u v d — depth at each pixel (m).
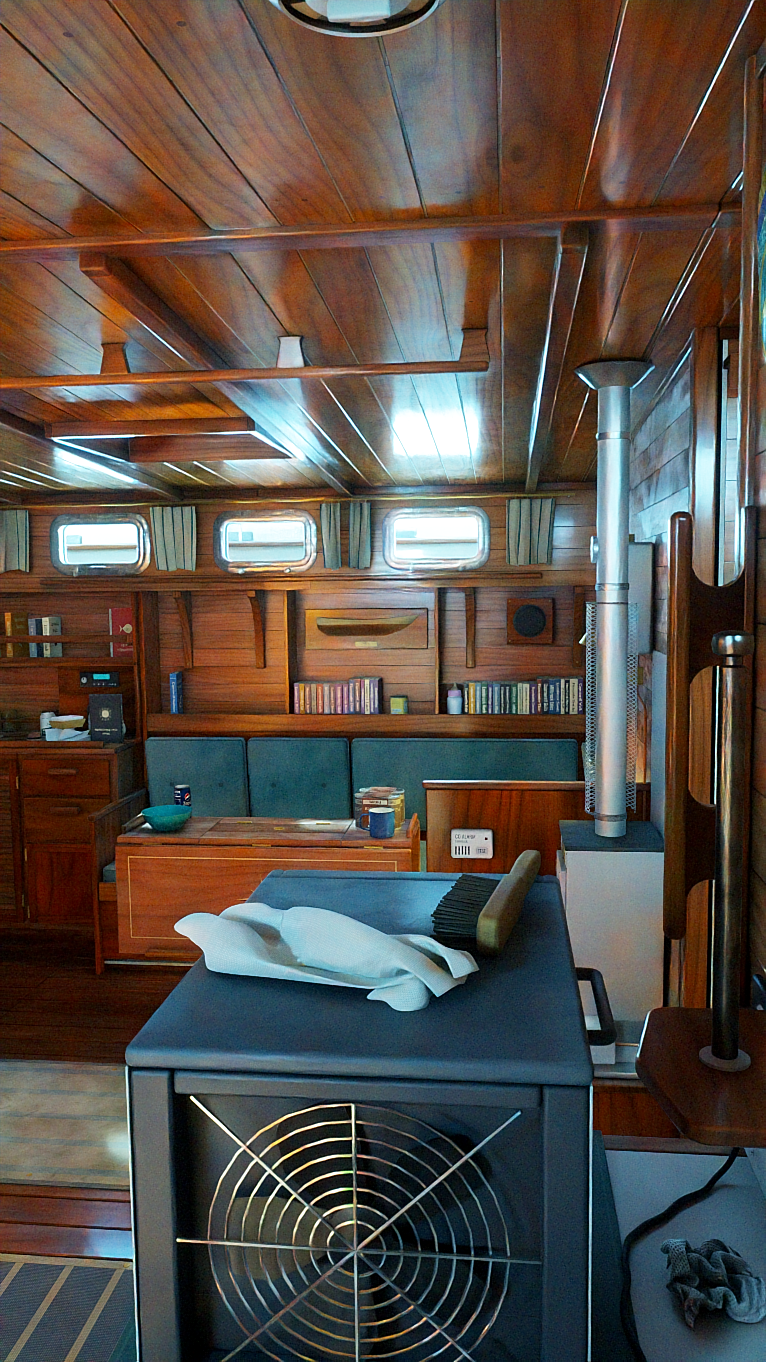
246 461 3.728
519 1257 0.658
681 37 0.978
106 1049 3.386
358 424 3.091
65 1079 3.174
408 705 4.634
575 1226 0.620
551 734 4.395
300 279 1.833
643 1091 2.379
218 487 4.368
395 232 1.579
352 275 1.815
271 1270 0.657
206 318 2.054
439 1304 0.637
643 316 2.060
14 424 2.925
